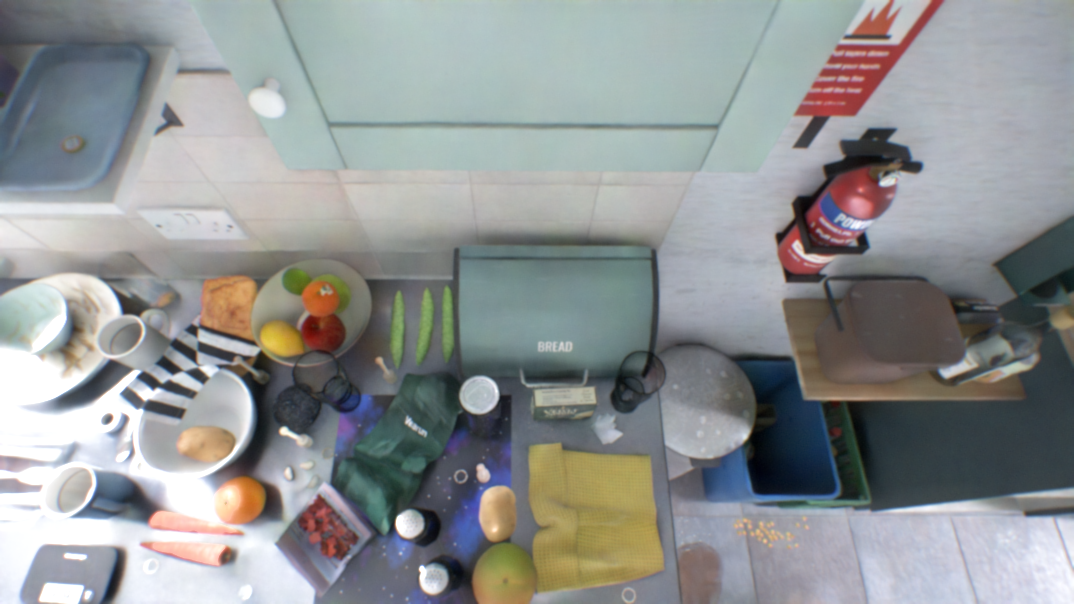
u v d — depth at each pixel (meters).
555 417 0.962
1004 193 0.866
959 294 1.205
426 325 1.034
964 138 0.750
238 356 0.909
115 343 0.971
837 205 0.771
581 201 0.868
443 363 1.023
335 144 0.501
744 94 0.448
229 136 0.731
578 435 0.971
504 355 0.947
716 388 1.303
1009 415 1.224
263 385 1.000
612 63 0.426
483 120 0.482
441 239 0.971
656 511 0.919
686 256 1.045
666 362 1.343
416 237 0.964
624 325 0.920
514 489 0.930
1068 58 0.629
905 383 1.136
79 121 0.555
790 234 0.898
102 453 0.945
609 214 0.901
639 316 0.916
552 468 0.940
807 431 1.541
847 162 0.718
